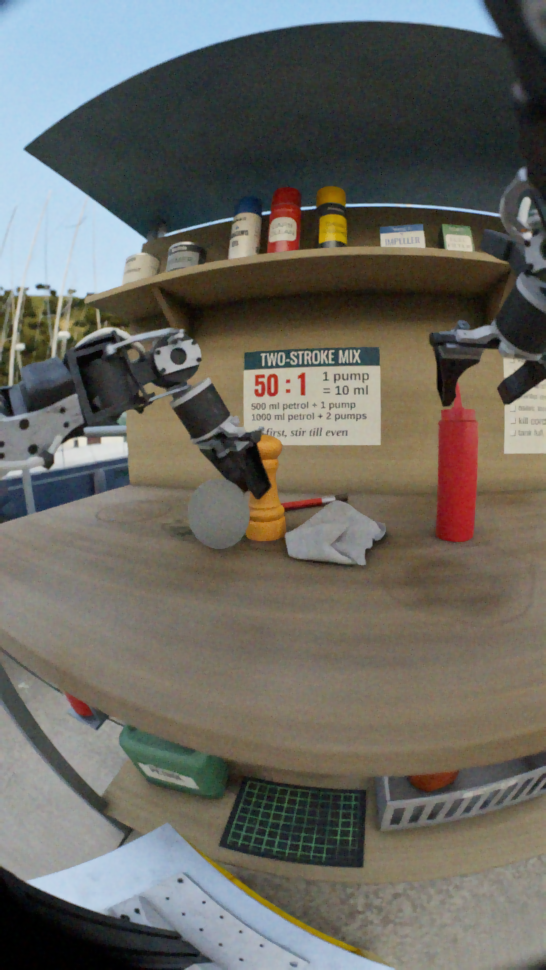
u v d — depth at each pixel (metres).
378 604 0.249
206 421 0.332
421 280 0.562
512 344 0.243
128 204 0.551
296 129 0.418
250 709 0.131
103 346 0.233
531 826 0.248
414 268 0.512
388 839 0.302
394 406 0.658
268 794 0.423
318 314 0.653
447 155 0.478
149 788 0.357
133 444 0.711
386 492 0.674
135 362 0.296
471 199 0.628
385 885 0.213
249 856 0.241
